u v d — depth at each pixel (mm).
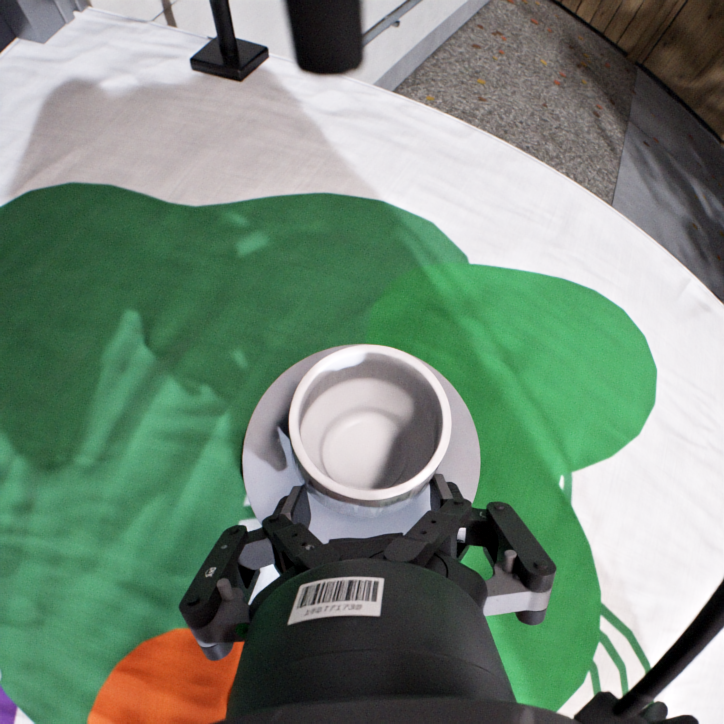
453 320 248
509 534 147
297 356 214
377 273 223
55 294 133
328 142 186
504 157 242
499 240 252
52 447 155
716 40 922
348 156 195
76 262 135
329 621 67
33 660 160
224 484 208
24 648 156
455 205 234
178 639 205
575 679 314
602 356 296
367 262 219
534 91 1079
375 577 79
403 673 60
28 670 158
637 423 315
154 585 196
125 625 189
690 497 348
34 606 159
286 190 185
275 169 177
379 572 81
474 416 262
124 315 161
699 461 350
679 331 331
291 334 210
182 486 197
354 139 193
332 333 220
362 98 184
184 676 207
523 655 293
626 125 1310
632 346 308
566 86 1138
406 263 229
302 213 194
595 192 1265
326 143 186
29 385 139
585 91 1185
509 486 276
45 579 162
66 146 102
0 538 143
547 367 278
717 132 1587
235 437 207
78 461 165
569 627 306
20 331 127
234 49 120
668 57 1156
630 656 334
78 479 167
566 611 303
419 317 239
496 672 78
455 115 977
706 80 1214
